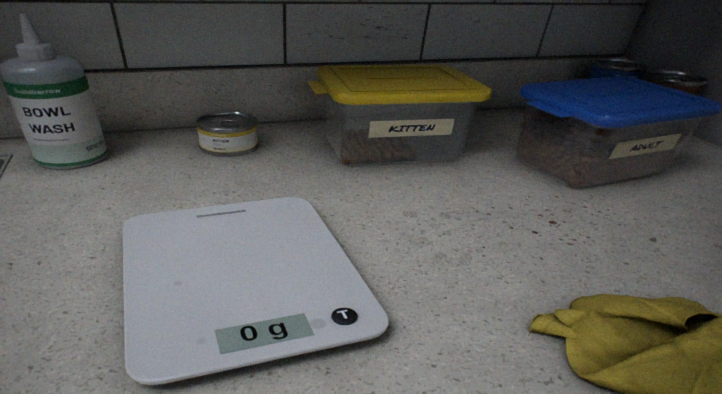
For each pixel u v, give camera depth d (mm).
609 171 580
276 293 375
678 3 765
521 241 481
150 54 643
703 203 568
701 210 553
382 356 344
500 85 818
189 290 374
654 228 514
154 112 682
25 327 354
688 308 349
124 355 335
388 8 692
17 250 435
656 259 463
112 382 315
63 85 522
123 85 648
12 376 316
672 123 562
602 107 530
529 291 414
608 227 512
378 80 595
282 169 603
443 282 420
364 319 354
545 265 448
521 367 340
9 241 447
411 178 595
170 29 630
